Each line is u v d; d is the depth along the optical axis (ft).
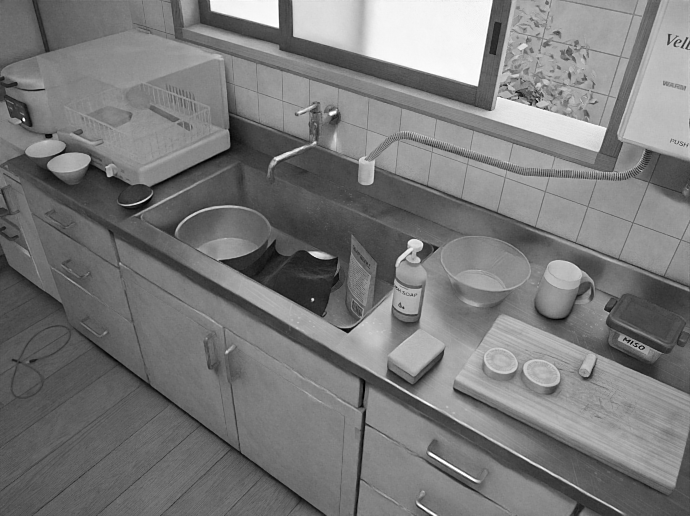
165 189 5.581
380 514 4.863
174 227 5.634
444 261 4.472
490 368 3.681
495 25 4.256
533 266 4.817
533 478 3.483
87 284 6.370
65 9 7.319
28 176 5.755
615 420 3.475
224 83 5.786
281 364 4.641
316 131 5.265
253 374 5.001
